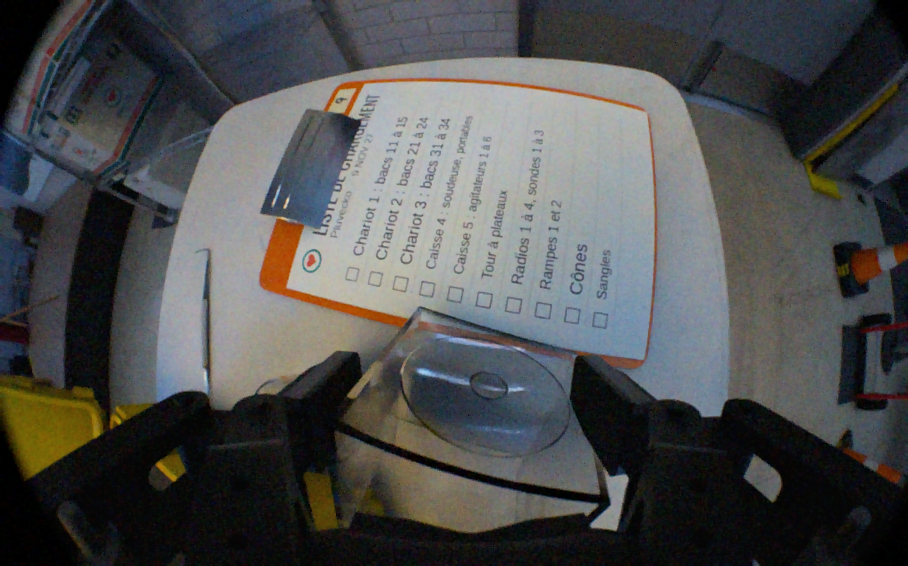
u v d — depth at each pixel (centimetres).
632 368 18.1
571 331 19.0
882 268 51.4
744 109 100.6
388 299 20.7
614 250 19.8
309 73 90.1
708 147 98.5
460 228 21.2
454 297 20.2
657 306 19.0
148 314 111.3
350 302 20.9
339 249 21.9
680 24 73.2
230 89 40.1
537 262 20.2
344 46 76.5
